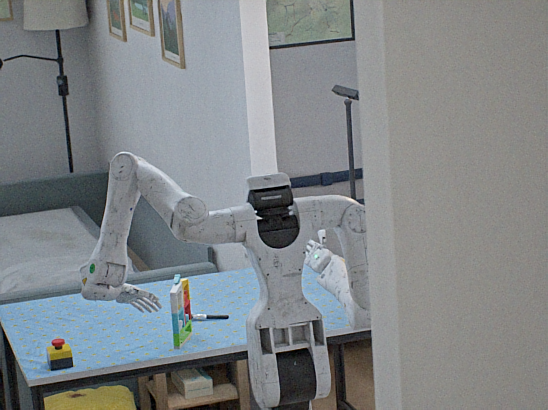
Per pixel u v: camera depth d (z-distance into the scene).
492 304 2.538
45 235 7.204
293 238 4.090
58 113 8.139
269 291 4.073
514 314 2.556
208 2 5.611
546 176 2.520
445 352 2.528
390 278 2.488
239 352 4.489
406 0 2.372
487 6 2.420
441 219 2.473
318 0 6.735
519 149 2.493
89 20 7.963
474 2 2.411
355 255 4.098
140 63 6.896
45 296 5.716
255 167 5.370
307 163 6.890
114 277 4.159
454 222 2.482
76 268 6.196
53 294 5.727
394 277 2.470
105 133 7.968
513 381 2.583
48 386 4.335
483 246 2.509
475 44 2.427
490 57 2.441
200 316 4.721
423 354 2.515
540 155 2.508
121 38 7.141
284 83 6.772
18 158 8.119
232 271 5.256
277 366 4.085
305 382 4.096
